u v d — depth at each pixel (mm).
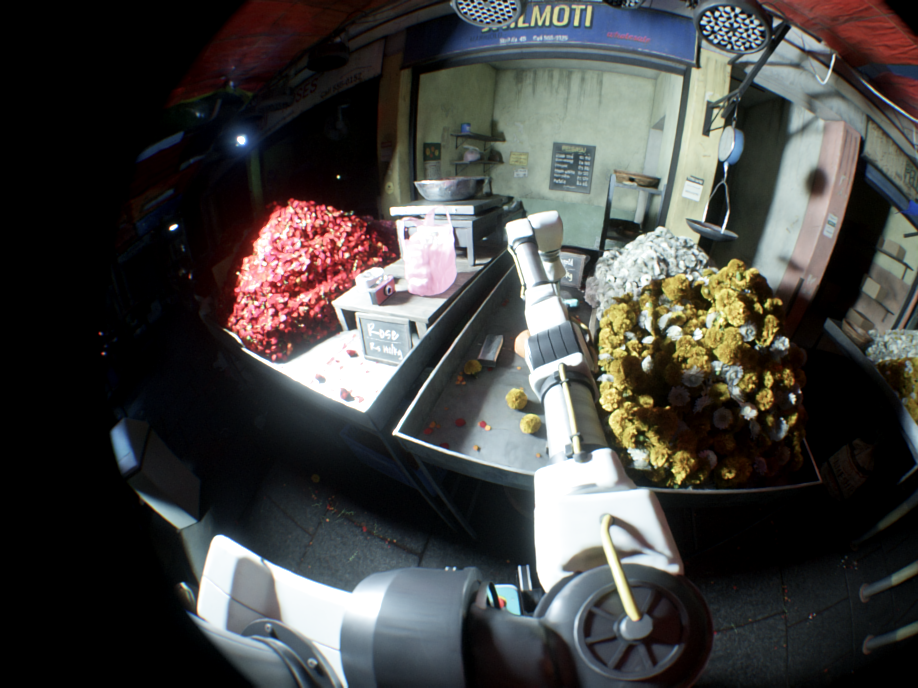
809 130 1180
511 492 1058
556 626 87
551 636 80
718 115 1109
